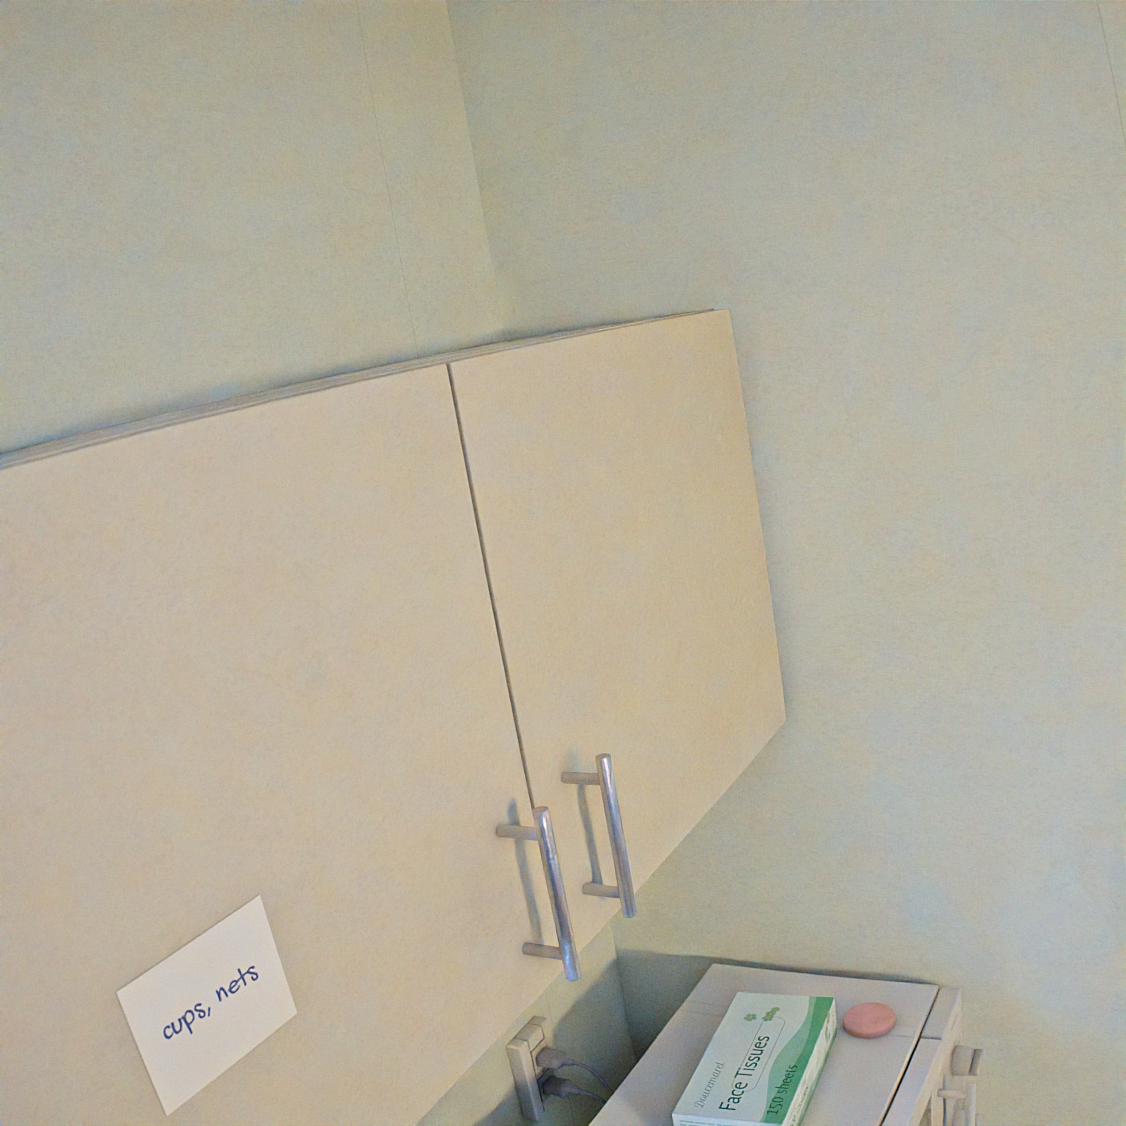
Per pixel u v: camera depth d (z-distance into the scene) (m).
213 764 0.592
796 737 1.354
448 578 0.779
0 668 0.482
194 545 0.587
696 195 1.227
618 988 1.587
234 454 0.614
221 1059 0.578
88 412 0.871
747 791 1.407
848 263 1.169
